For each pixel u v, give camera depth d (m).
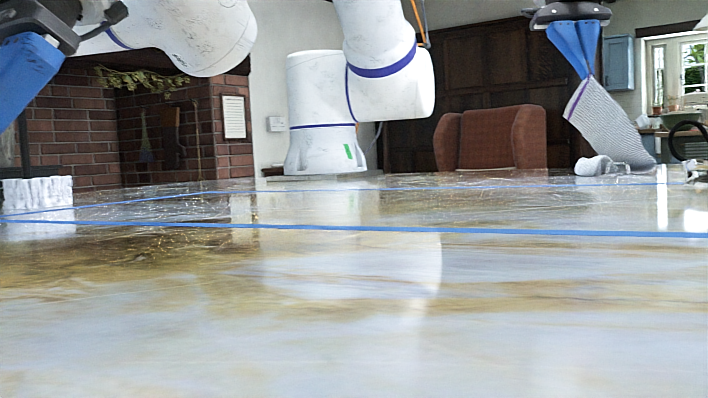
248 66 3.746
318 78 1.455
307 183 1.299
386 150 4.671
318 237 0.455
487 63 4.463
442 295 0.256
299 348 0.197
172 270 0.351
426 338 0.200
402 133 4.880
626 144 0.969
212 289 0.294
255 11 3.835
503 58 4.403
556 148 4.265
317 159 1.452
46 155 3.610
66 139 3.707
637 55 7.782
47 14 0.419
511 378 0.162
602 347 0.182
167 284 0.312
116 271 0.359
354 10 1.244
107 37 0.628
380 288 0.276
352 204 0.722
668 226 0.412
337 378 0.169
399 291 0.268
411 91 1.398
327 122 1.464
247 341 0.208
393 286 0.278
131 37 0.625
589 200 0.613
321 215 0.614
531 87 4.310
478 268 0.308
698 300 0.227
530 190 0.779
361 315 0.232
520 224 0.463
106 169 3.929
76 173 3.758
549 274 0.285
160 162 3.817
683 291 0.241
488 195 0.740
